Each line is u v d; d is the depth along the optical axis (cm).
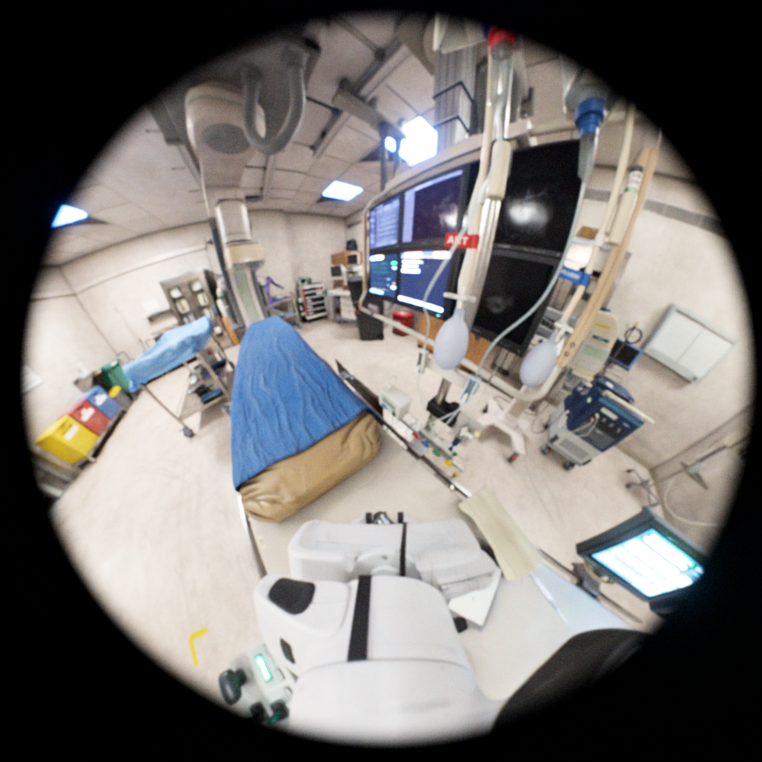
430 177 42.1
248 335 97.3
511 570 14.8
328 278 382.3
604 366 69.6
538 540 56.4
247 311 150.5
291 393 50.2
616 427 53.5
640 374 64.3
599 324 36.2
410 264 78.4
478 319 59.7
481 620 9.9
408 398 50.9
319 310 376.6
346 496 33.1
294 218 235.9
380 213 77.2
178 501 53.2
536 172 17.4
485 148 5.7
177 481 63.6
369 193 189.5
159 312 135.7
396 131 53.7
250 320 155.9
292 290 320.0
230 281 119.3
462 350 18.6
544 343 16.2
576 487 76.9
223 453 97.5
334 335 308.9
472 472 105.5
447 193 42.0
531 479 93.2
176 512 46.9
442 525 13.3
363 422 44.0
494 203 10.9
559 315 68.0
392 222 73.6
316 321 390.5
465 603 13.0
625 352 55.1
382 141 57.4
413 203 56.5
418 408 161.0
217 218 60.6
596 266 57.8
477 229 11.1
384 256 93.3
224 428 117.9
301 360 67.9
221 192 46.8
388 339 297.5
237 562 42.4
